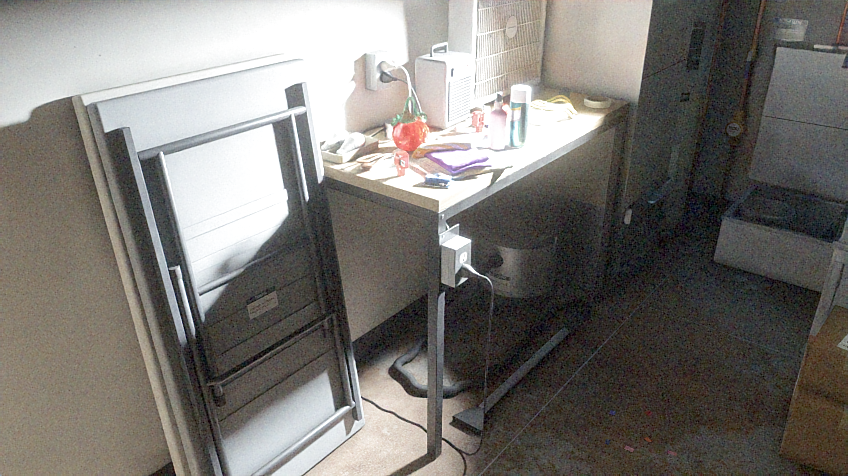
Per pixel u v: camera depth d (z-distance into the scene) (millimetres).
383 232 2553
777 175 3624
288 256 1924
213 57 1770
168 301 1623
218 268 1749
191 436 1760
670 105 3004
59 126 1509
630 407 2410
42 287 1579
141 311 1693
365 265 2521
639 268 3307
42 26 1426
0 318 1523
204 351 1731
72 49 1486
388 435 2279
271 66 1789
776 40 3409
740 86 3587
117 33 1555
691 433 2293
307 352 2042
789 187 3610
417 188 1856
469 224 3037
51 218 1552
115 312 1748
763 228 3172
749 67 3442
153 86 1613
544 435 2282
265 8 1857
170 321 1653
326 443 2168
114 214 1595
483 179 1935
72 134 1537
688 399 2450
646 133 2858
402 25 2318
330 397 2151
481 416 2314
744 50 3515
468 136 2265
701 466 2160
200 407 1740
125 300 1762
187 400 1735
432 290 1915
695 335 2811
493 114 2095
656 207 3253
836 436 2073
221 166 1710
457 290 3106
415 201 1836
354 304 2533
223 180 1721
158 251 1583
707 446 2239
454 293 3092
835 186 3470
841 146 3391
